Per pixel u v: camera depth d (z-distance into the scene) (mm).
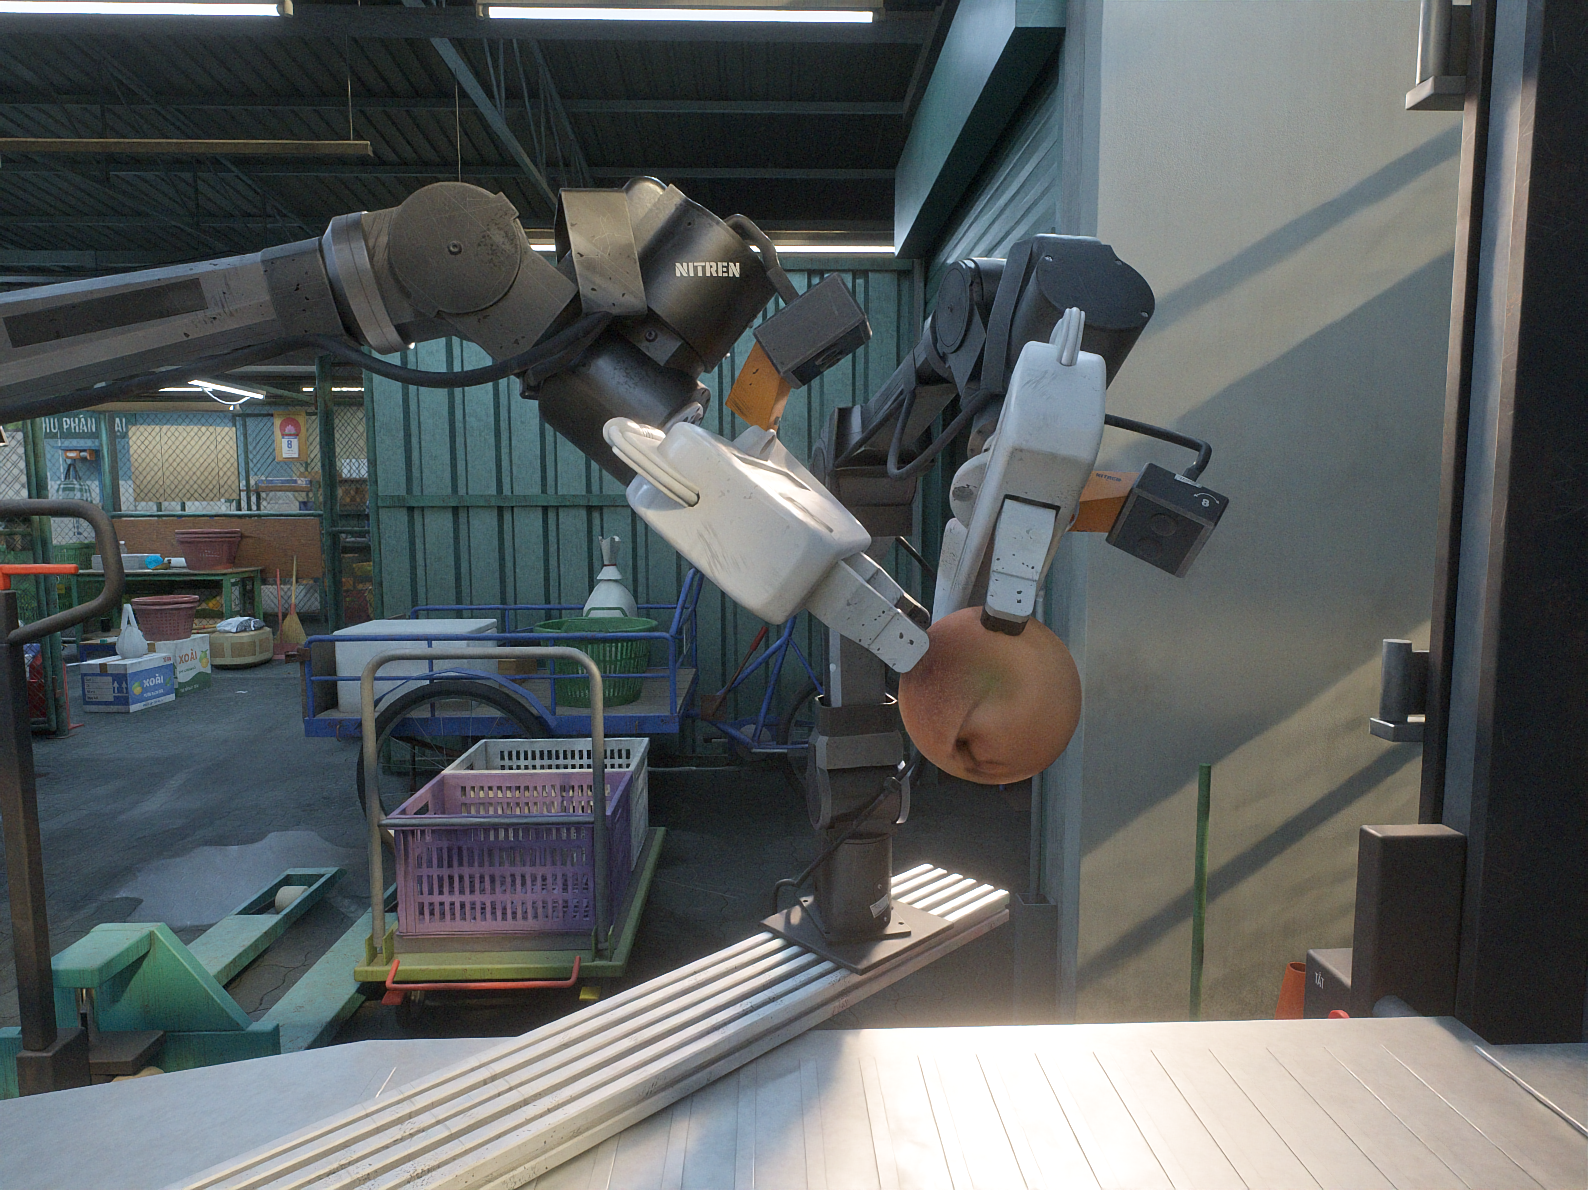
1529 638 771
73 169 6919
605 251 376
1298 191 1841
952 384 616
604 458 394
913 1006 2280
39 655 5099
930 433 756
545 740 2880
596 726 2053
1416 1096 660
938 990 2355
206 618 8194
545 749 2883
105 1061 1675
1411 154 1840
